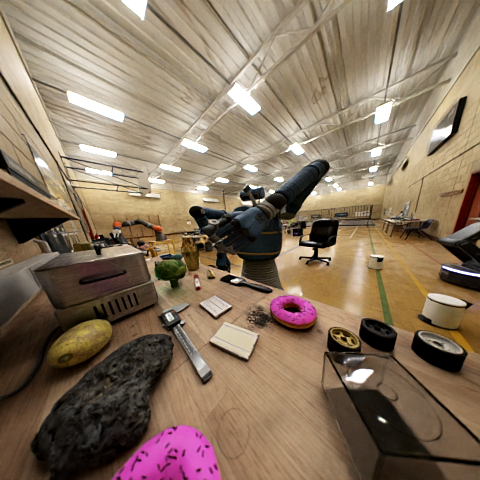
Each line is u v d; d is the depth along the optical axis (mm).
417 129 7303
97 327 252
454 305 976
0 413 176
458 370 189
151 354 205
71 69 4144
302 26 3561
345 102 6042
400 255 2831
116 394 156
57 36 3431
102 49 3753
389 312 1238
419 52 4282
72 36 3448
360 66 4578
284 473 122
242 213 391
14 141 916
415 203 6026
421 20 3486
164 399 180
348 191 20881
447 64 4723
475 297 1369
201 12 3192
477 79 3145
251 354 233
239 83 4884
